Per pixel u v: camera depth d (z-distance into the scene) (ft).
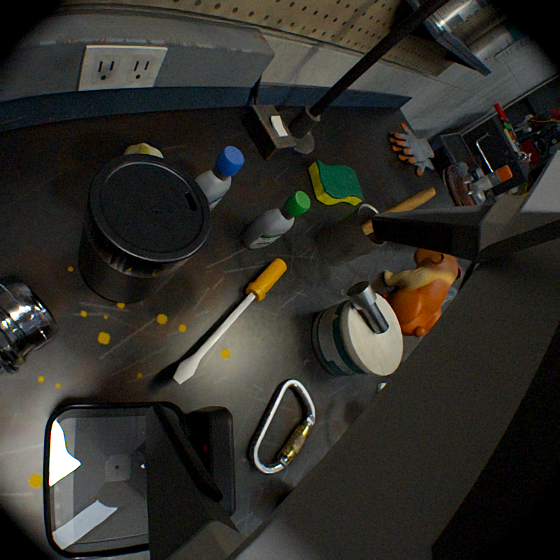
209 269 1.195
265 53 1.178
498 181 4.549
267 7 1.053
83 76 0.804
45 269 0.863
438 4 1.046
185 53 0.958
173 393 0.977
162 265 0.700
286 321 1.339
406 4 1.411
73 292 0.893
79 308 0.890
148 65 0.909
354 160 2.140
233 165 0.971
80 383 0.832
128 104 1.140
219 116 1.490
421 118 4.492
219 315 1.159
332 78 1.989
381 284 1.854
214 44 1.002
